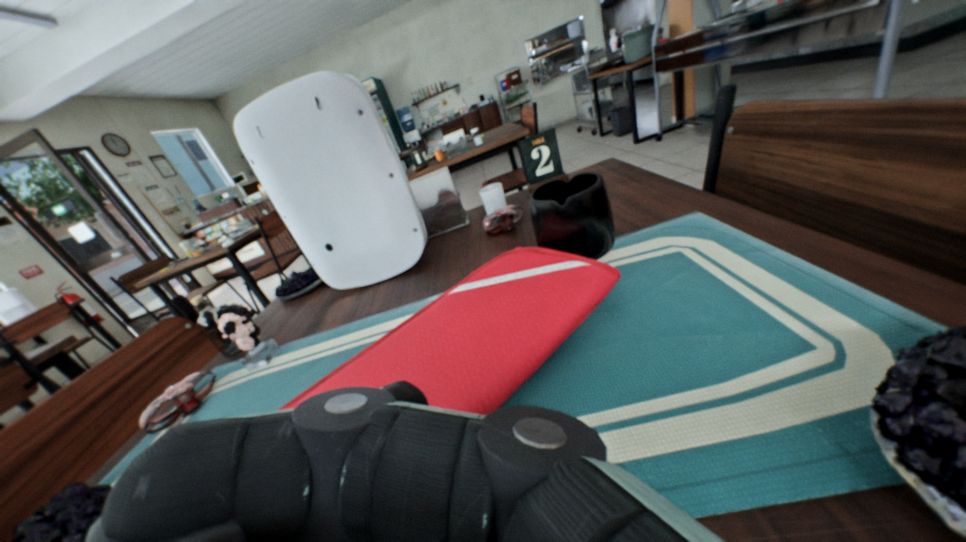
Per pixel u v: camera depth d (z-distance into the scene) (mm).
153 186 4516
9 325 2339
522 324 245
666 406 185
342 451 56
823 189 319
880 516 123
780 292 223
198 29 3658
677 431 172
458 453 52
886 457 127
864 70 2708
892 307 187
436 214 608
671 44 2509
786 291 222
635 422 184
